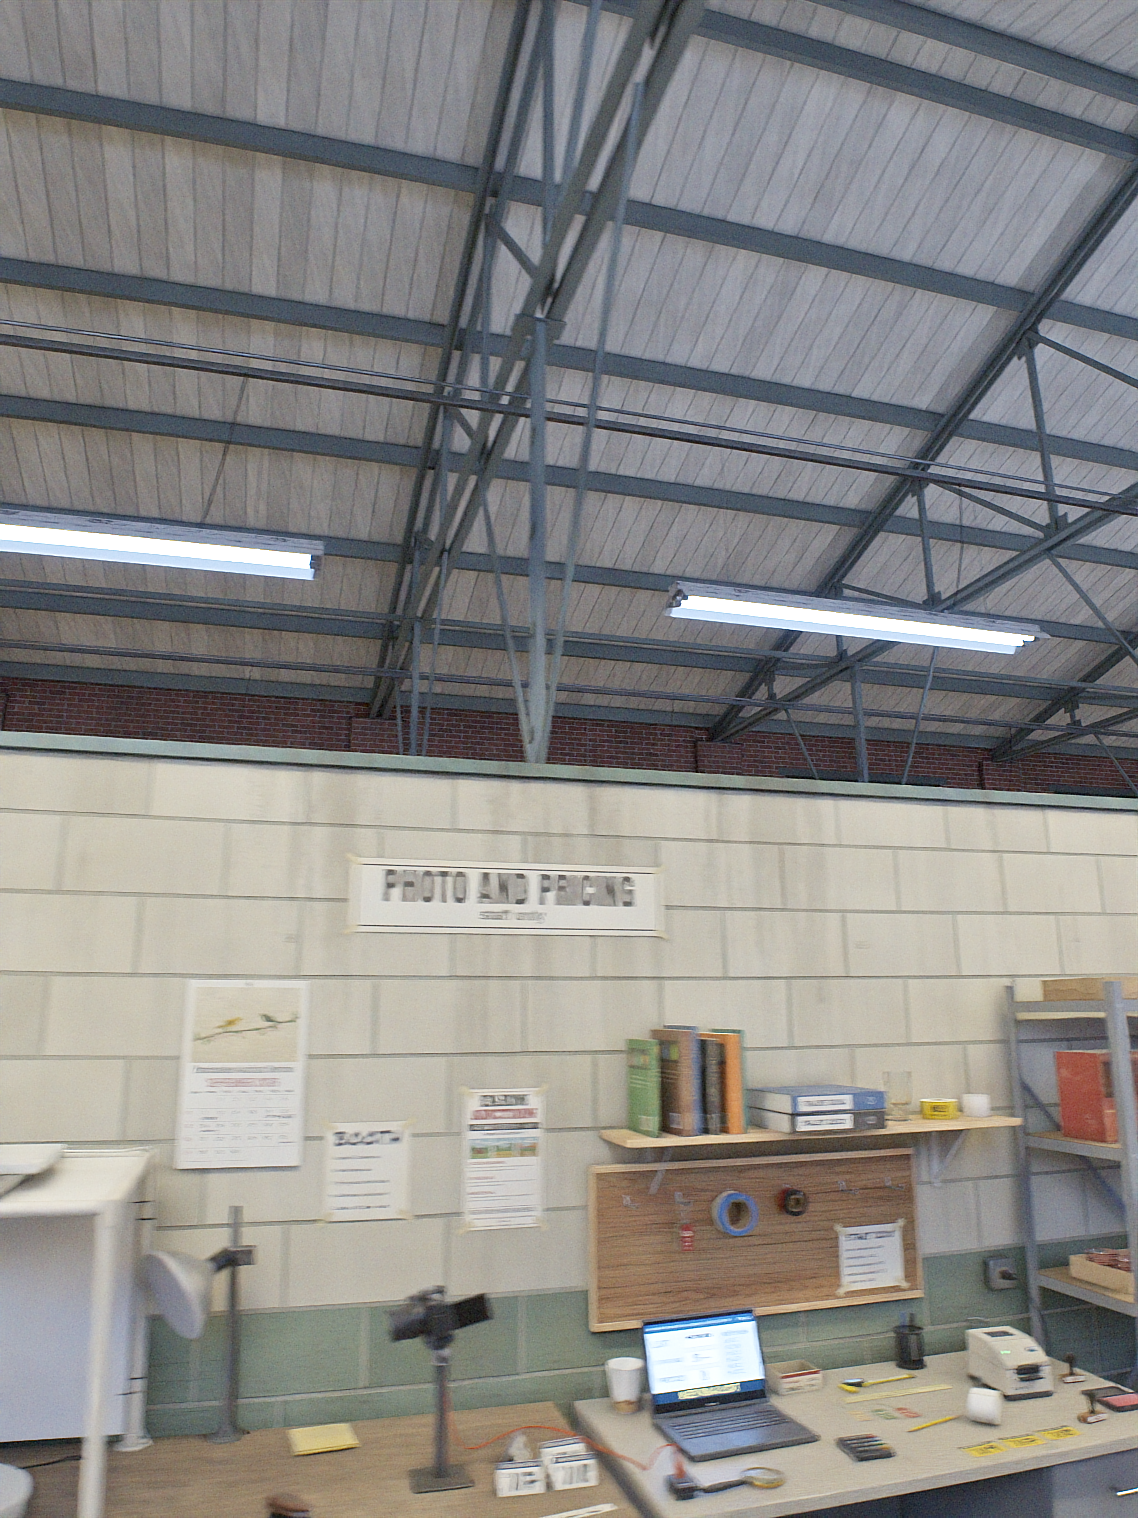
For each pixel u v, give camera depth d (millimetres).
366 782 2871
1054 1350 3037
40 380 7936
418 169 6628
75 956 2559
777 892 3140
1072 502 6769
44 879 2581
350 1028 2704
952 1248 3023
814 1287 2880
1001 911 3352
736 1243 2825
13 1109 2438
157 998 2589
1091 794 15044
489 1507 2004
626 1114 2852
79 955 2562
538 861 2954
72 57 5912
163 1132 2520
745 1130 2708
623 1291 2710
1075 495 10133
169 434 8339
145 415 8300
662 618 11411
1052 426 9275
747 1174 2880
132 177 6600
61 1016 2517
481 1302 2178
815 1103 2714
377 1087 2686
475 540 10039
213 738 11656
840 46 6242
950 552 10784
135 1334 2312
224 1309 2462
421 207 6984
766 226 7318
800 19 6086
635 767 13018
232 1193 2530
